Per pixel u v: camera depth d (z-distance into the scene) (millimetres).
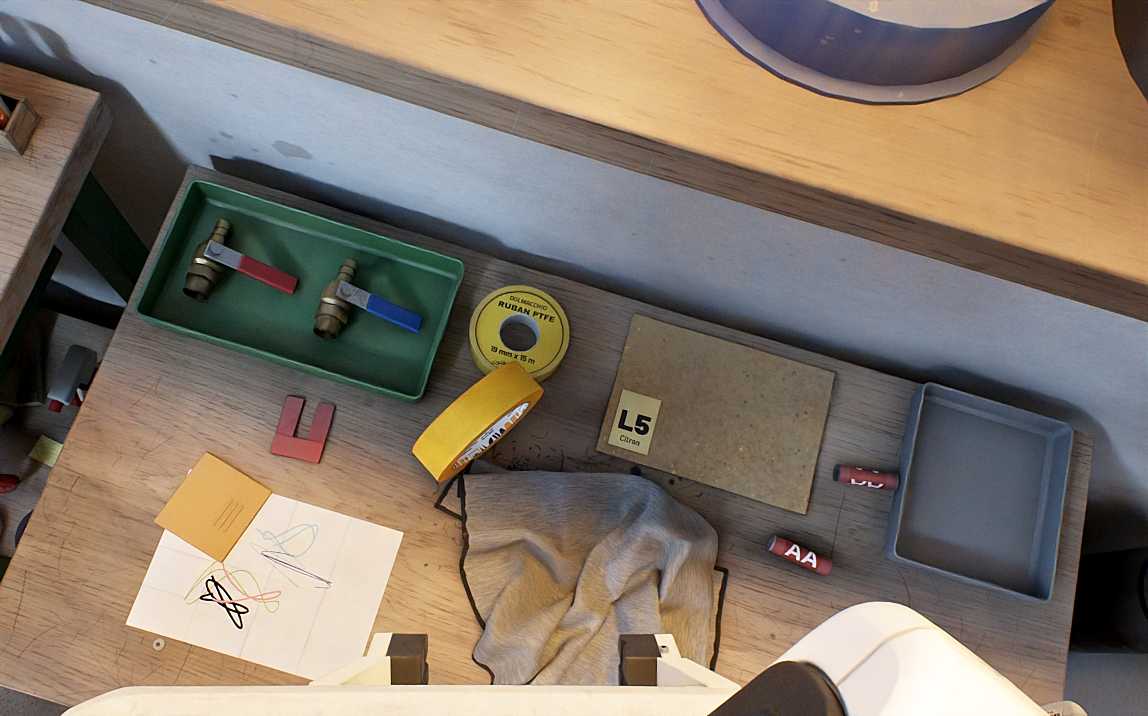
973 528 779
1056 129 278
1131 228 270
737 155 268
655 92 272
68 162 728
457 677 722
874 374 813
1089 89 282
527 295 787
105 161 929
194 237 799
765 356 806
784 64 273
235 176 871
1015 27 259
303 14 270
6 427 1344
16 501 1318
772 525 771
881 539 775
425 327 793
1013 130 276
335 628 725
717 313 845
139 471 747
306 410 769
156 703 204
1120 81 283
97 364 1226
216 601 725
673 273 795
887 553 761
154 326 774
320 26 270
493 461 769
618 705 201
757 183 275
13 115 701
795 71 273
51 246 741
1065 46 286
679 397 791
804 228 670
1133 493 970
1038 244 267
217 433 759
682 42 277
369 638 725
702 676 231
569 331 804
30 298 881
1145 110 281
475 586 739
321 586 733
